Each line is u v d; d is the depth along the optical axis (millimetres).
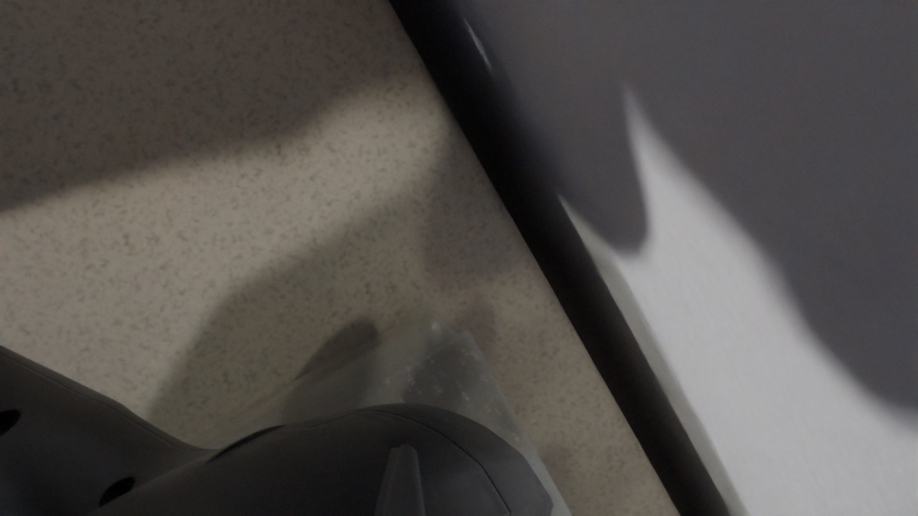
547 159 210
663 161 150
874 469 146
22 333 183
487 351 211
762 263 139
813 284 128
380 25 191
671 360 215
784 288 137
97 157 181
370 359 204
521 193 252
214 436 197
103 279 185
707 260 158
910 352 115
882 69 89
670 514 233
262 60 186
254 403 198
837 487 166
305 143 191
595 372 221
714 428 216
